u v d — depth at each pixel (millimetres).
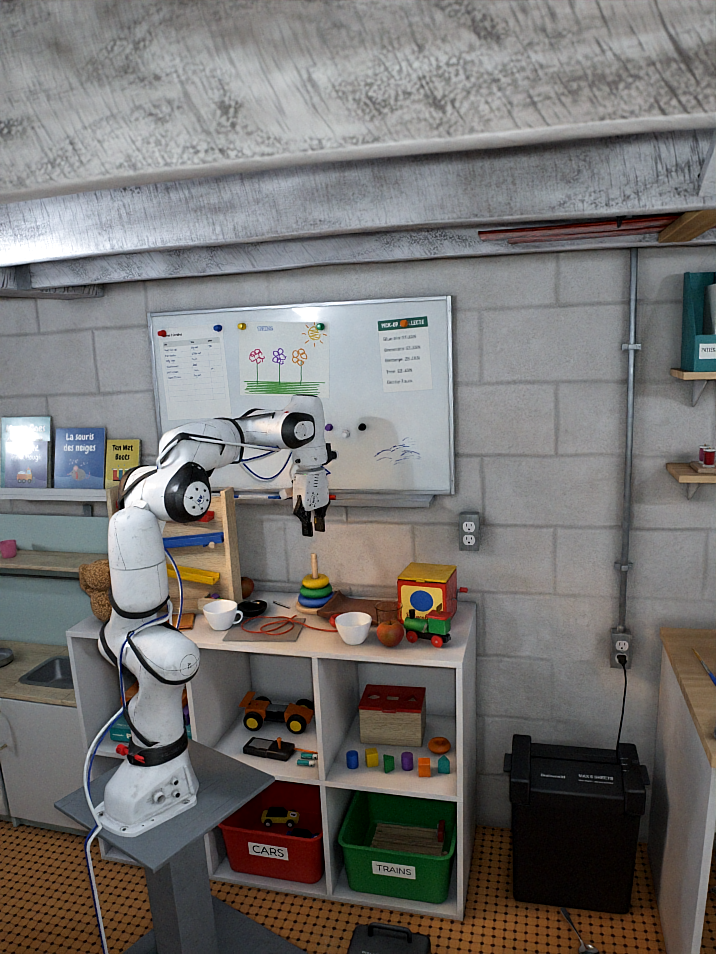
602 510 1889
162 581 1365
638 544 1884
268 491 2100
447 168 1021
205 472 1411
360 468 2018
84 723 1987
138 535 1319
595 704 2006
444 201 1032
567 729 2043
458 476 1968
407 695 2013
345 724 2018
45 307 2181
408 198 1043
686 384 1771
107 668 2100
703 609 1876
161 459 1409
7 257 1236
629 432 1802
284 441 1659
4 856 2096
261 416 1700
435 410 1930
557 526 1928
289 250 1566
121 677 1393
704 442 1789
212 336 2046
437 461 1958
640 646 1939
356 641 1764
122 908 1888
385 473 2003
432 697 2119
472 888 1921
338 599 2023
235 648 1803
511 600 2004
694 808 1456
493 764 2125
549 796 1759
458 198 1027
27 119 685
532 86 569
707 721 1411
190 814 1398
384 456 1993
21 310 2205
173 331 2073
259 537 2160
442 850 2050
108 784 1399
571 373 1836
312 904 1888
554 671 2016
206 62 630
